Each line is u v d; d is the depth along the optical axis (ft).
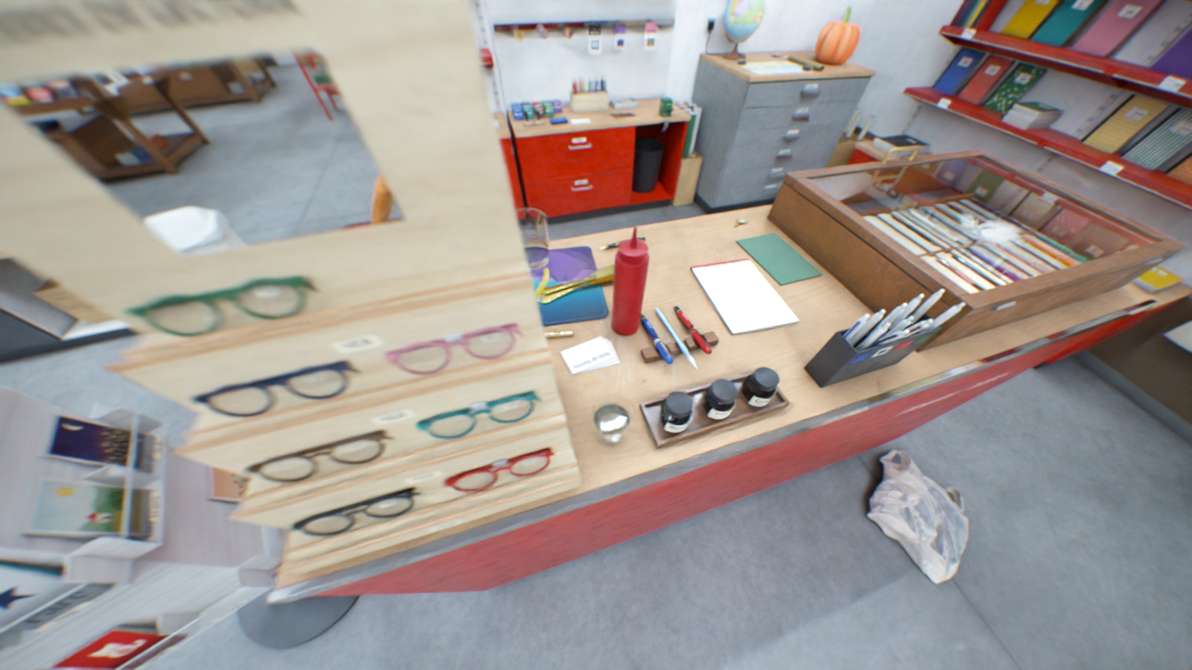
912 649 3.365
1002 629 3.456
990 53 5.860
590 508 1.659
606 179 7.506
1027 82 5.442
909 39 6.954
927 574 3.756
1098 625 3.459
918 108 7.119
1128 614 3.513
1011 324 2.098
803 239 2.522
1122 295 2.306
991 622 3.495
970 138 6.460
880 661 3.309
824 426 1.896
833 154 8.201
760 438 1.595
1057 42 4.894
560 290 2.167
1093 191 5.161
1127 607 3.552
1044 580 3.728
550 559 2.911
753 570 3.803
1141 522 4.106
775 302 2.147
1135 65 4.346
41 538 1.494
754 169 7.687
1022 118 5.271
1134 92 4.537
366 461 1.158
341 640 3.365
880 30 7.415
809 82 6.445
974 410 5.121
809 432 1.895
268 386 0.967
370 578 1.421
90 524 1.657
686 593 3.665
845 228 2.179
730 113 6.782
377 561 1.264
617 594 3.653
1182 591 3.632
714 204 8.169
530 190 7.174
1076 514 4.173
